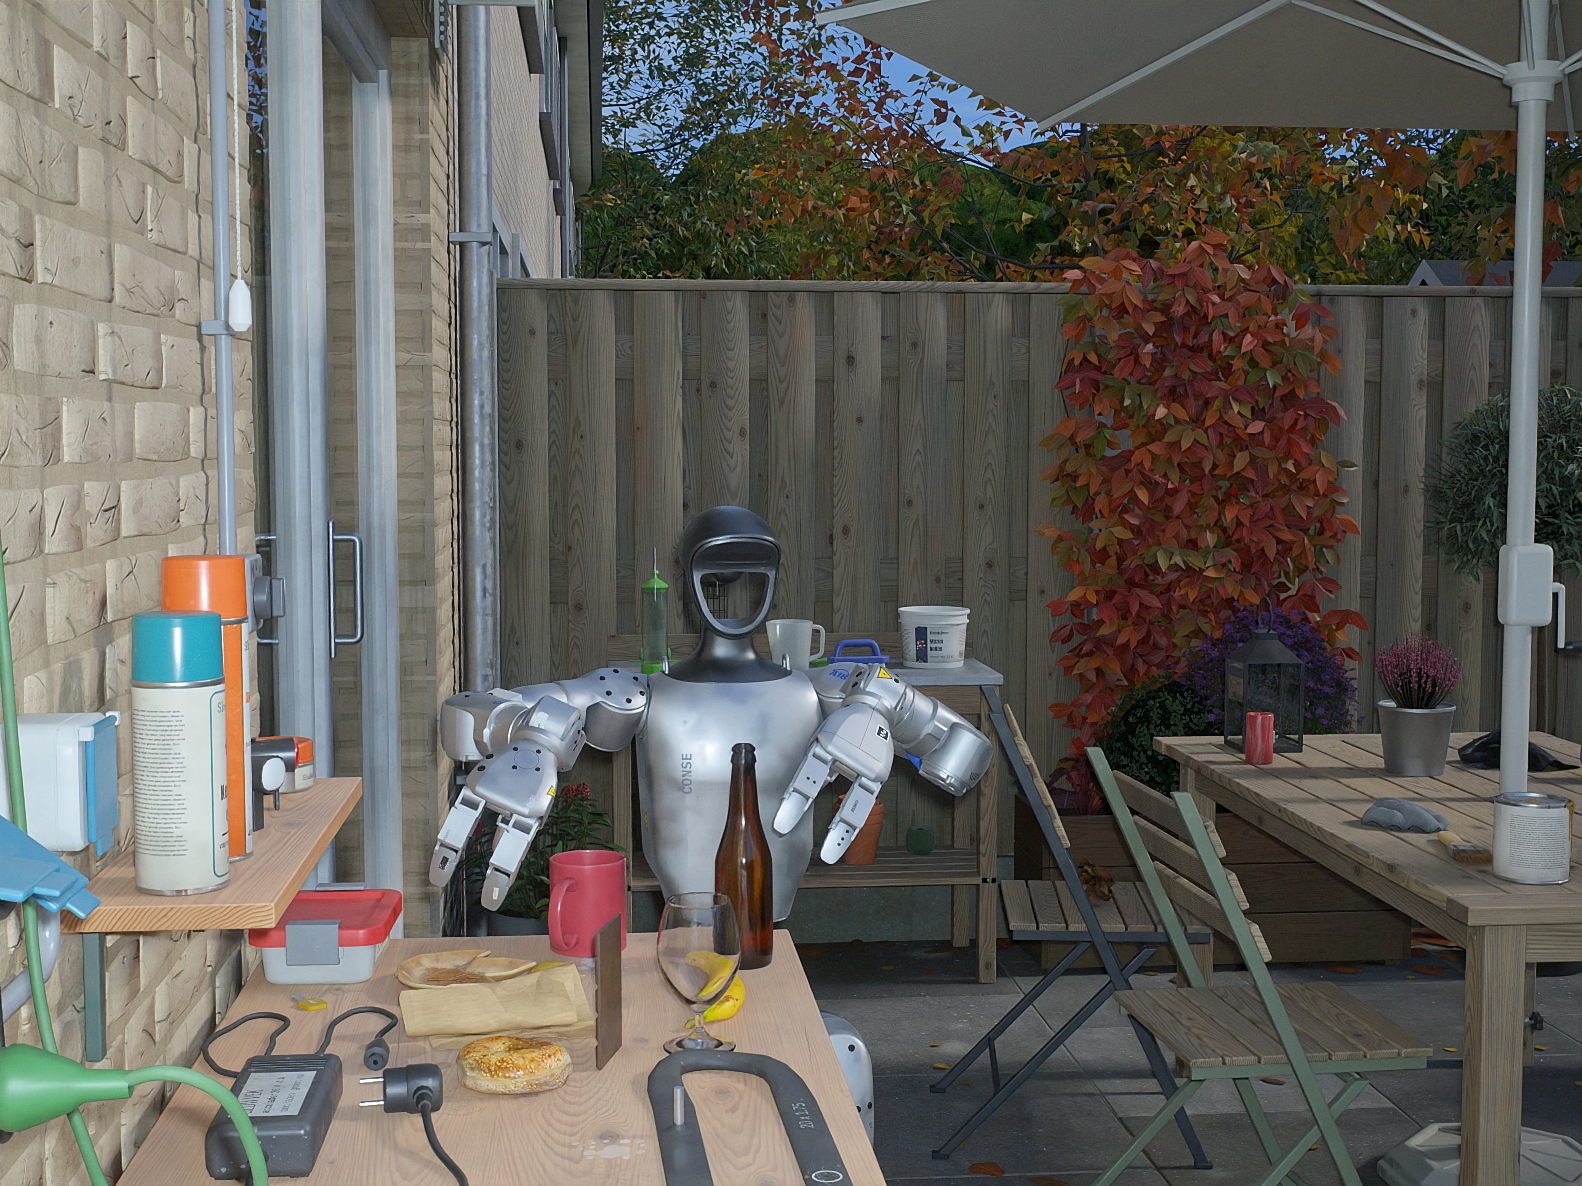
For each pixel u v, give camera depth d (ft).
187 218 6.034
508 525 17.424
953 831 17.759
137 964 5.280
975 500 17.818
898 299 17.718
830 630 17.883
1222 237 17.635
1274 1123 13.240
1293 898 17.003
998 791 18.040
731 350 17.501
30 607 4.303
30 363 4.340
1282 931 17.015
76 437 4.711
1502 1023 9.348
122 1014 5.119
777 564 7.464
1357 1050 9.895
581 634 17.559
